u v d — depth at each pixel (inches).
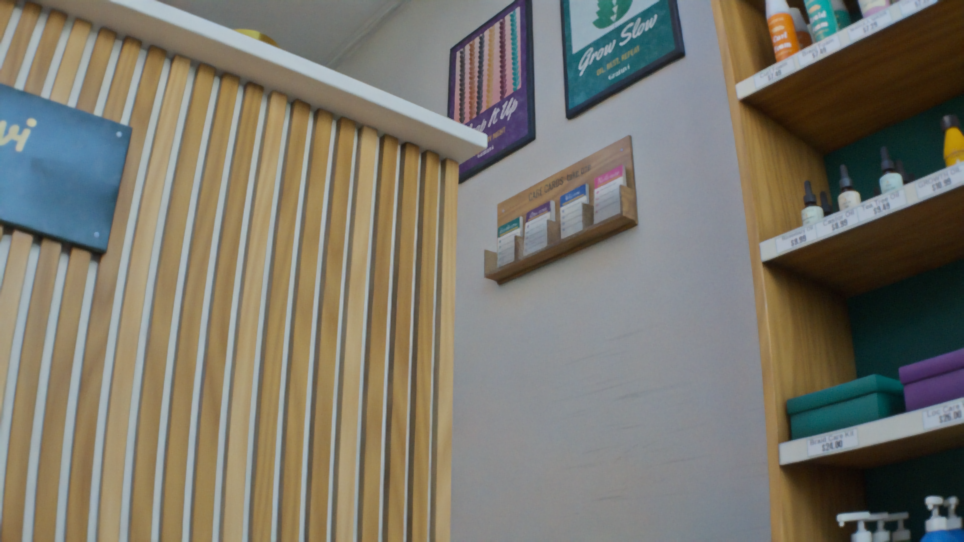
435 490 51.77
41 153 40.78
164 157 46.45
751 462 64.71
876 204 46.97
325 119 55.04
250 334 46.81
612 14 92.89
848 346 58.50
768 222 55.38
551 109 98.52
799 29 60.83
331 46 147.81
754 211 54.59
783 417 49.54
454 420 97.46
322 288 51.29
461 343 100.36
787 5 65.67
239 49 48.93
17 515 34.76
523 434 87.50
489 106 107.82
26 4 42.64
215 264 47.29
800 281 56.06
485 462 91.06
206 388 44.03
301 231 51.68
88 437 38.67
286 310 48.90
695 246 75.89
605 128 90.06
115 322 42.41
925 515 50.19
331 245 52.33
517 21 108.07
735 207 73.25
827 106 58.85
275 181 52.01
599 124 91.01
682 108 81.59
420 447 51.94
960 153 47.57
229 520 42.29
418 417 52.57
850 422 45.48
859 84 55.91
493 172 104.47
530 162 99.04
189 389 43.32
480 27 115.13
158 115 47.48
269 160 51.18
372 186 55.90
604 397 79.89
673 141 81.49
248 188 50.56
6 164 39.20
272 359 47.26
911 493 51.64
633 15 89.93
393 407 51.58
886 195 46.52
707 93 79.35
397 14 139.66
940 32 49.36
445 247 58.42
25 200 39.48
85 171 42.32
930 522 40.81
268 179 50.73
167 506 40.29
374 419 50.47
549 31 103.04
